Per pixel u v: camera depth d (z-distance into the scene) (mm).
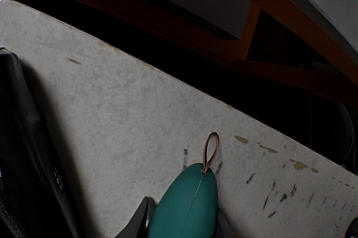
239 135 141
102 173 116
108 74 103
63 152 105
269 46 984
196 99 123
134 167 121
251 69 622
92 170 113
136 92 110
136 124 114
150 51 806
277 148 157
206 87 930
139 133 116
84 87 100
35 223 82
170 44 825
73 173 110
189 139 129
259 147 150
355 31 133
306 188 187
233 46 677
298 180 179
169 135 123
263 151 153
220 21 535
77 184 112
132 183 124
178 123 123
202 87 923
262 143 150
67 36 92
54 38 90
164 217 99
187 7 497
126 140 115
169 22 589
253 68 614
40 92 94
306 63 726
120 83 106
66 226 94
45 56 91
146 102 113
